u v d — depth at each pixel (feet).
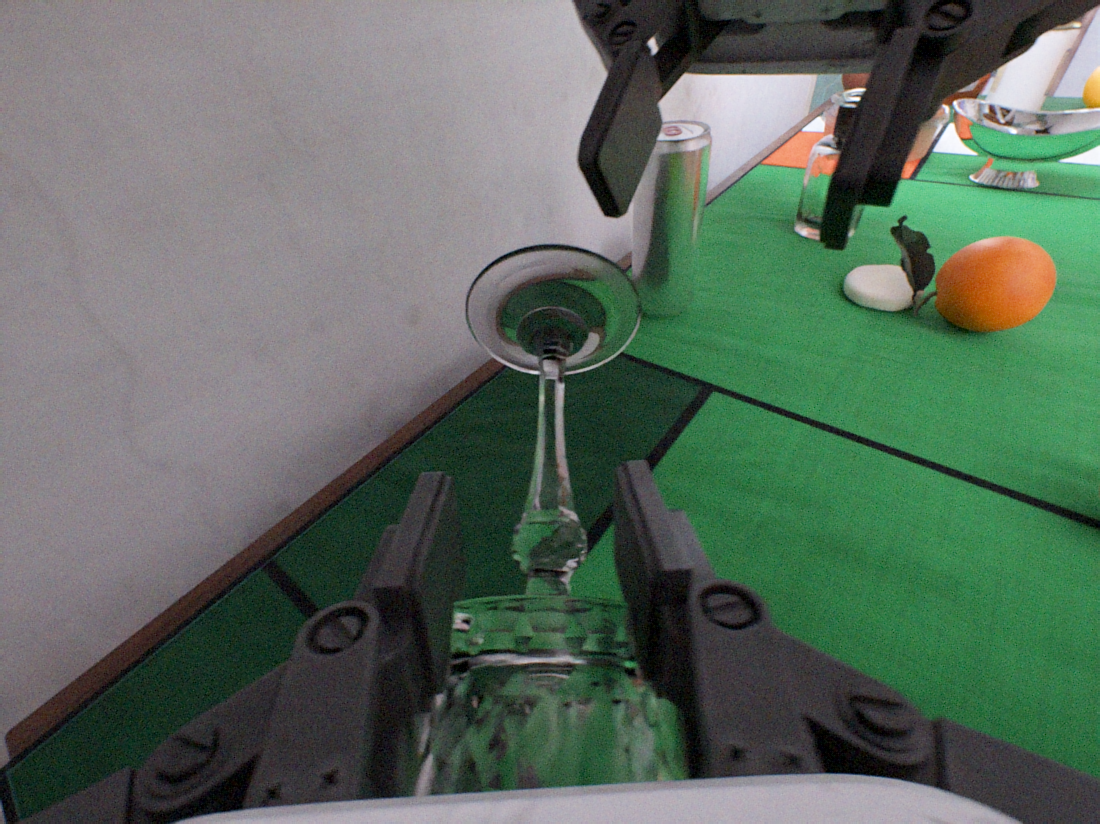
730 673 0.209
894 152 0.364
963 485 0.896
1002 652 0.688
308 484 1.356
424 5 1.118
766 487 0.939
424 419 1.197
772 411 1.088
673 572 0.260
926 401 1.061
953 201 1.781
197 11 0.820
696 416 1.101
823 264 1.542
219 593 0.893
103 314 0.870
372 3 1.030
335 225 1.145
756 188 2.070
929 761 0.199
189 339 0.993
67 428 0.889
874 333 1.256
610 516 0.928
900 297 1.281
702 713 0.197
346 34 1.013
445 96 1.247
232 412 1.116
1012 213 1.665
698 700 0.209
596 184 0.485
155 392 0.979
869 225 1.708
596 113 0.460
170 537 1.109
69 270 0.813
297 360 1.195
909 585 0.772
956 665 0.683
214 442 1.109
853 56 0.505
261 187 0.994
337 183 1.113
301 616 0.842
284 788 0.174
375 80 1.094
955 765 0.193
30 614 0.948
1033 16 0.360
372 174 1.171
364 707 0.203
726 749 0.179
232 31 0.866
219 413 1.094
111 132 0.792
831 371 1.165
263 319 1.095
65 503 0.928
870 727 0.200
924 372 1.129
